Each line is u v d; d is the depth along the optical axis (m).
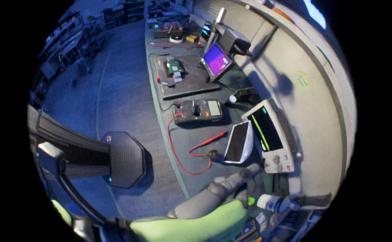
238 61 0.582
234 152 0.311
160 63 0.437
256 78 0.501
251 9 0.191
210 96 0.435
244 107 0.458
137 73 1.316
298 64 0.258
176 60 0.441
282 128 0.267
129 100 1.138
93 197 0.537
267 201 0.223
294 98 0.341
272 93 0.432
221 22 0.256
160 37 0.559
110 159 0.634
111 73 1.231
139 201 0.726
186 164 0.313
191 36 0.599
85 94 0.998
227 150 0.349
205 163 0.325
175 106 0.346
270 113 0.278
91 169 0.366
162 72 0.417
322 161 0.164
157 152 0.992
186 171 0.301
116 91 1.142
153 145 1.010
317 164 0.194
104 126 0.941
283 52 0.310
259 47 0.408
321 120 0.197
